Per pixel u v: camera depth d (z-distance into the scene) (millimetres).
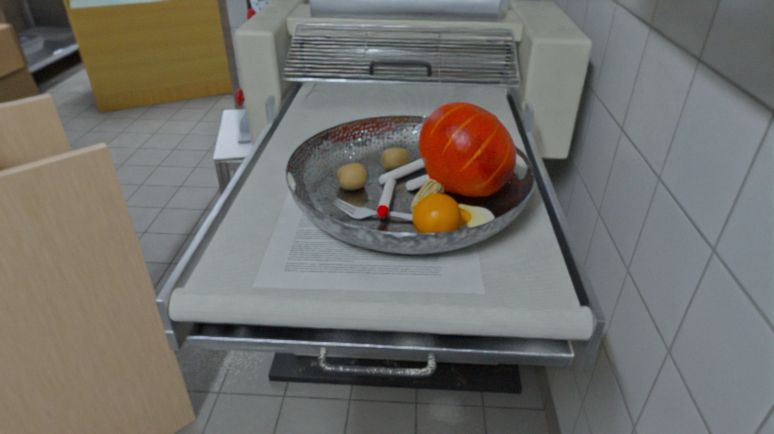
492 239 757
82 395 1203
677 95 823
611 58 1112
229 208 848
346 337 701
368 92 1252
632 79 998
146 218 2352
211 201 2480
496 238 759
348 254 722
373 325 641
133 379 1285
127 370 1261
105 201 1055
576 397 1252
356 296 652
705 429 710
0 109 1169
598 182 1161
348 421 1500
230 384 1602
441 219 692
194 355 1695
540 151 1218
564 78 1120
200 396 1564
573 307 641
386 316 637
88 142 2992
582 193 1268
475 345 693
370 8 1189
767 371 592
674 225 816
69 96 3584
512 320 632
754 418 611
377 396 1573
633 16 1006
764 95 616
